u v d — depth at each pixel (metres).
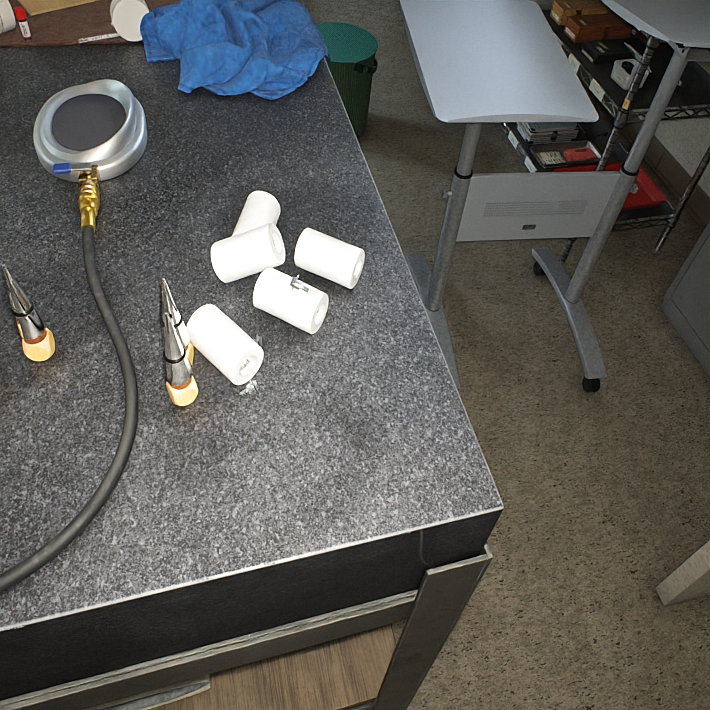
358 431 0.604
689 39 1.219
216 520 0.536
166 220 0.764
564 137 2.432
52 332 0.643
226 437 0.587
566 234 1.789
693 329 2.037
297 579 0.556
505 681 1.391
